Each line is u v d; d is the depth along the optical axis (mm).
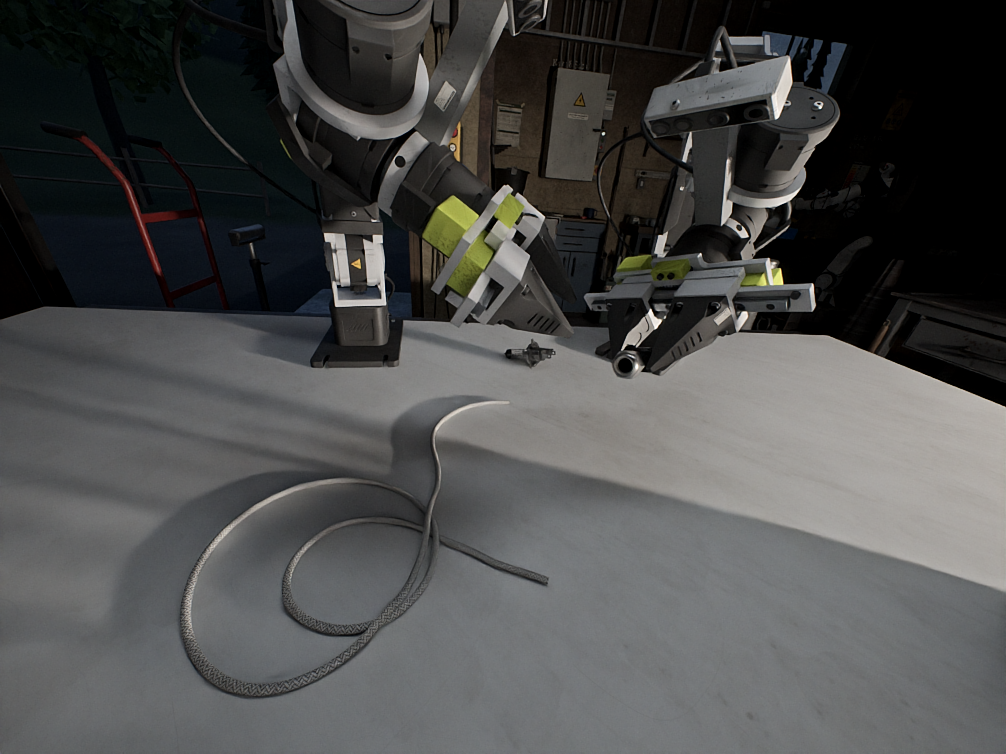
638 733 208
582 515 344
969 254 3895
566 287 315
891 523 367
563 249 3358
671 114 282
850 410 574
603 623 259
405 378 551
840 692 234
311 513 321
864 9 3077
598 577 289
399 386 528
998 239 3851
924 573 318
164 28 7145
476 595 269
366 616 250
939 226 3692
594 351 706
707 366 685
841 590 297
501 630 249
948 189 3207
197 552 282
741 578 299
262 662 223
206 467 360
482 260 225
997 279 1482
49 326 610
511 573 286
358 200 262
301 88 187
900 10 3109
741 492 389
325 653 229
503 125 3161
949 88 3431
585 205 3542
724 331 297
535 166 3337
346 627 238
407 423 450
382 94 188
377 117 199
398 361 584
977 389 2069
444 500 346
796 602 285
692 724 213
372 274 562
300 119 222
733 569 306
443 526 320
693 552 317
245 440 399
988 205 3647
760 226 351
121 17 6681
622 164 3411
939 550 342
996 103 3540
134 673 214
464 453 409
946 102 3484
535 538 317
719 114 265
